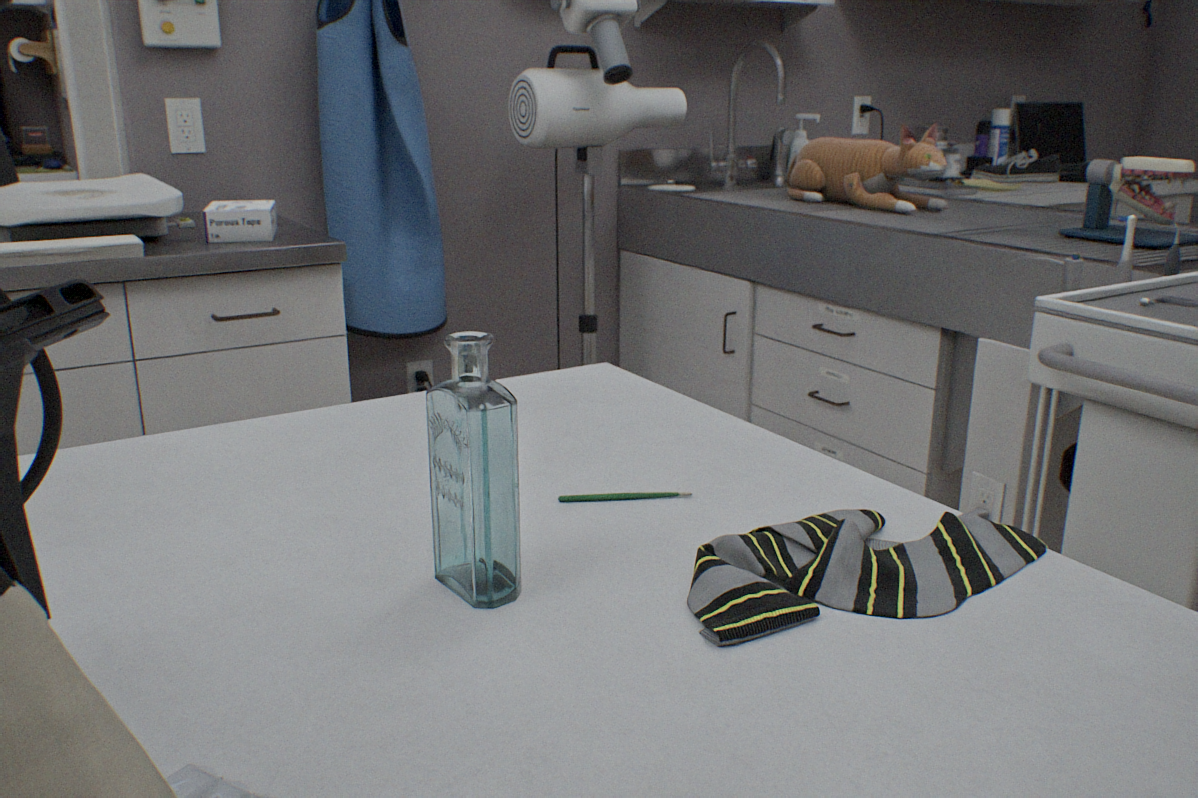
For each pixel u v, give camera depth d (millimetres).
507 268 2687
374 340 2543
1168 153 3892
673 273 2635
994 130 3430
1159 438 1096
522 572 764
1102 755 558
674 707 599
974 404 1864
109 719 328
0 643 295
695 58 2829
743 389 2457
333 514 865
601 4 2178
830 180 2458
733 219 2393
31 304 353
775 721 586
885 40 3177
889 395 2081
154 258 1651
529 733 574
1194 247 1839
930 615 700
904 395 2046
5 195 1836
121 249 1624
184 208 2236
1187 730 580
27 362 322
